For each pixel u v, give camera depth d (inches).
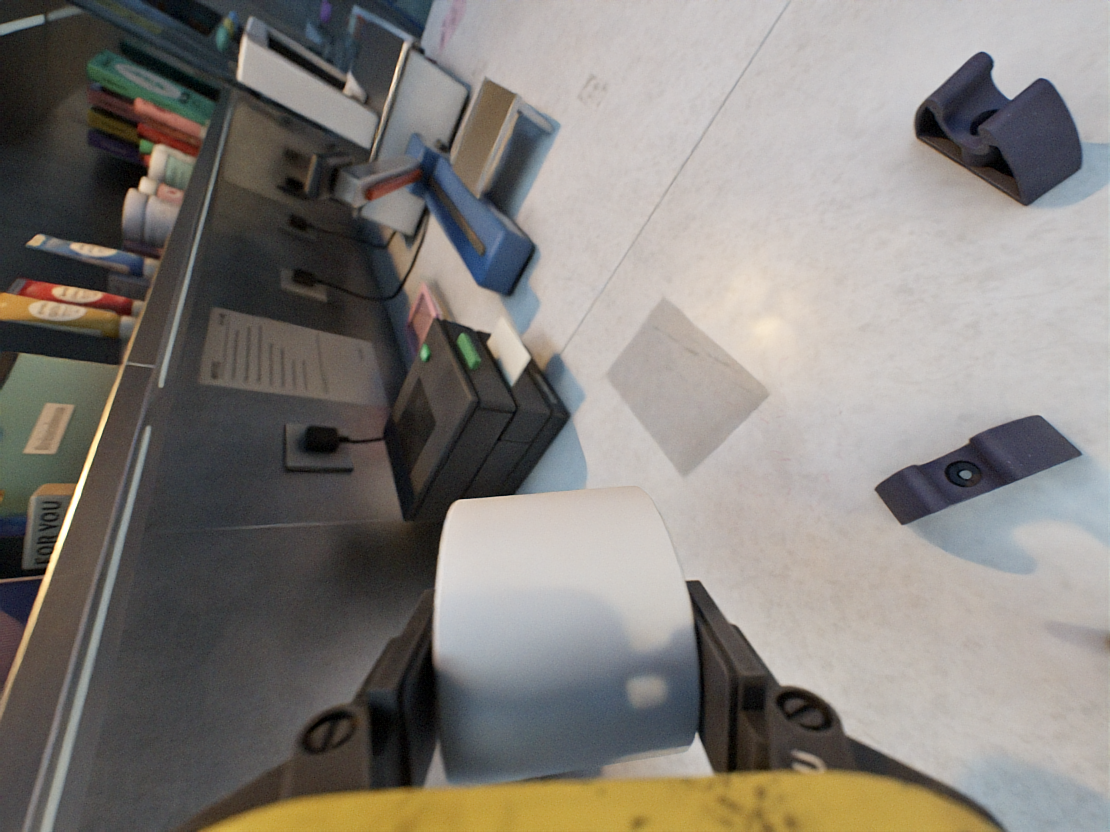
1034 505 7.97
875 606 9.59
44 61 31.73
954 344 9.09
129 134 31.51
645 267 15.97
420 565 21.21
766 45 13.25
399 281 37.64
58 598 7.51
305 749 2.82
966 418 8.81
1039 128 7.37
